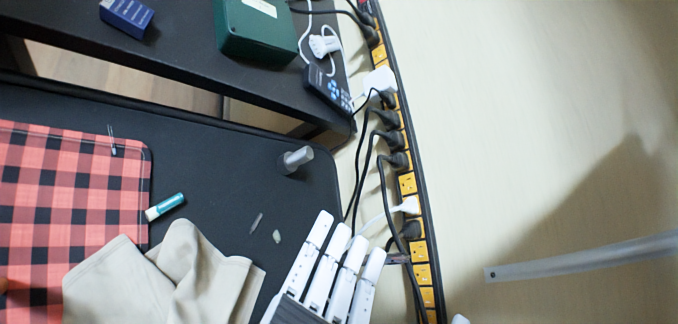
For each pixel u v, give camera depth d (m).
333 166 0.462
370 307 0.164
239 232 0.269
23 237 0.104
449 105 0.344
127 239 0.165
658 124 0.145
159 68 0.191
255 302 0.258
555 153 0.232
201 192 0.244
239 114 0.909
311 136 0.489
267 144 0.341
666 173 0.137
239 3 0.239
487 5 0.303
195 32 0.221
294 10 0.349
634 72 0.164
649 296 0.135
